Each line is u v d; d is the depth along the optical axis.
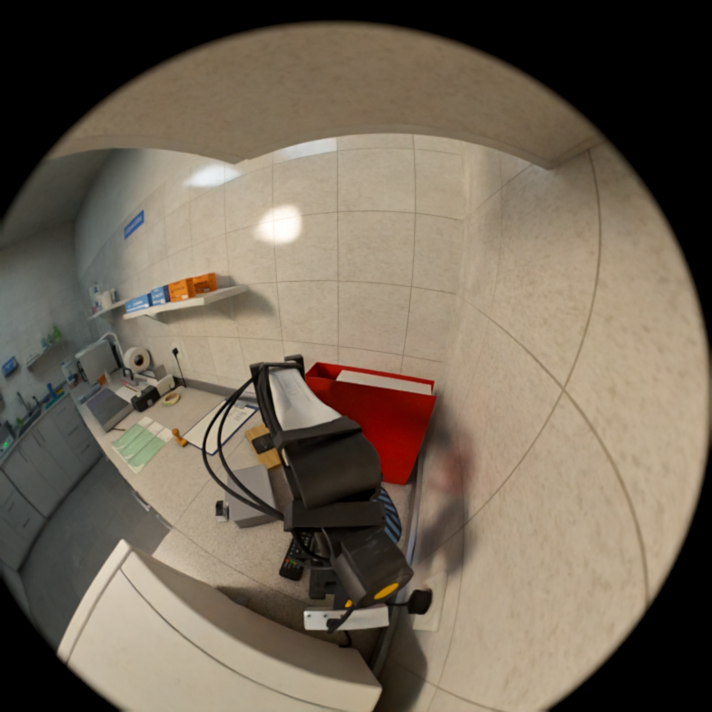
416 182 0.331
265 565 0.400
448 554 0.216
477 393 0.278
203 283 0.589
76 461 1.162
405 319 0.553
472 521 0.191
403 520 0.499
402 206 0.383
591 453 0.059
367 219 0.430
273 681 0.072
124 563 0.135
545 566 0.061
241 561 0.400
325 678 0.080
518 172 0.085
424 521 0.393
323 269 0.545
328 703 0.053
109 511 1.078
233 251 0.579
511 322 0.182
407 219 0.400
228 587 0.338
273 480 0.611
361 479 0.165
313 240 0.502
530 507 0.104
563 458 0.084
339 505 0.161
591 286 0.056
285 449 0.173
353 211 0.427
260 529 0.479
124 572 0.125
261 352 0.778
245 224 0.514
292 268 0.567
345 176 0.369
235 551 0.420
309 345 0.698
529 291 0.138
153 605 0.107
